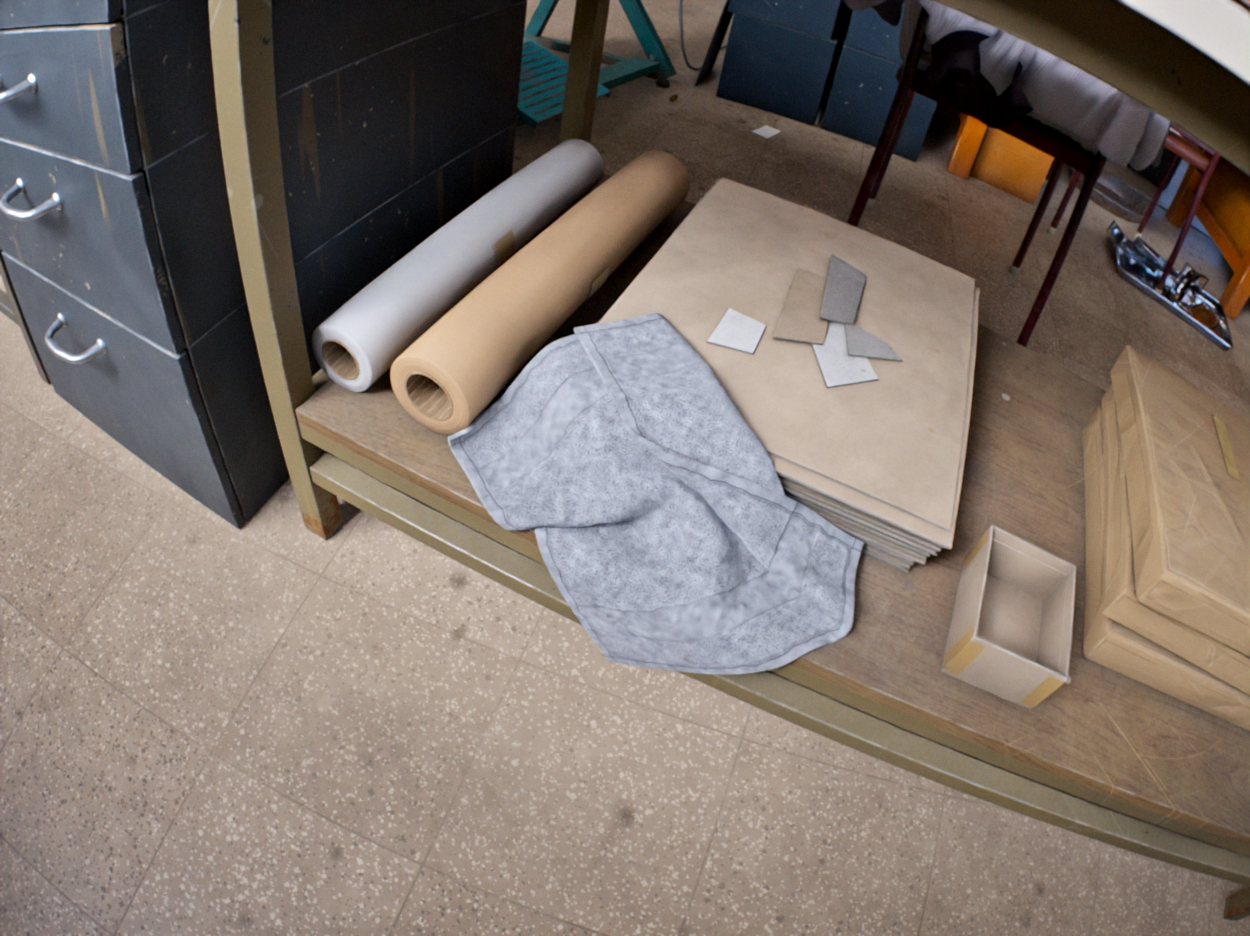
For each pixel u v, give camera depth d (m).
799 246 0.857
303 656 0.749
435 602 0.820
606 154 1.594
